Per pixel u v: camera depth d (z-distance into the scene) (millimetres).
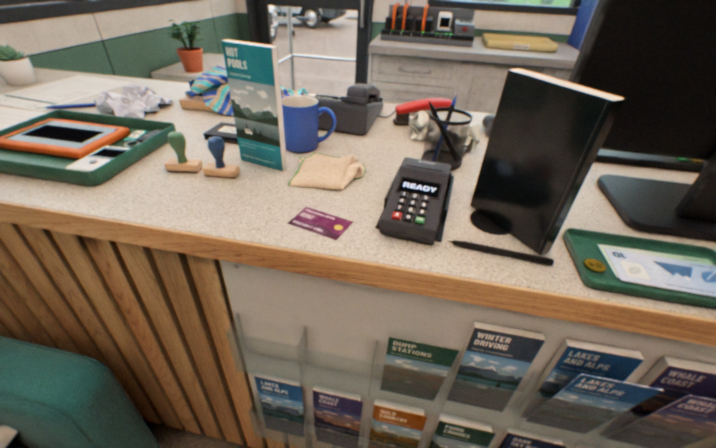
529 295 442
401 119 877
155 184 613
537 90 434
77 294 735
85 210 543
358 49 2476
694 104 487
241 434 1012
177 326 738
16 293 795
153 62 1762
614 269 470
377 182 647
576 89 394
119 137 739
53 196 571
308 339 651
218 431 1017
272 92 583
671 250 511
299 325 632
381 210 573
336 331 620
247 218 542
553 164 439
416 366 558
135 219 529
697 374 482
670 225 543
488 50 1841
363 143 788
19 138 695
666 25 444
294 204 578
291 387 741
